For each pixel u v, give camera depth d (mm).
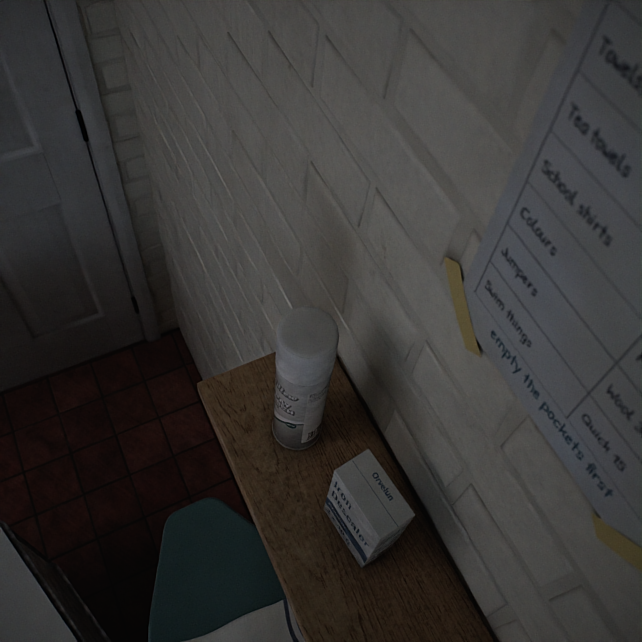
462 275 472
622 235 316
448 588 673
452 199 454
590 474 408
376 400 738
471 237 445
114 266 2062
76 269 2007
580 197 333
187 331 2290
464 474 593
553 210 356
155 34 1129
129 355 2443
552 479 457
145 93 1407
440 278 508
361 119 533
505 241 406
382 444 749
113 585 2025
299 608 650
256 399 765
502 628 630
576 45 303
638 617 421
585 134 316
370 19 466
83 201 1790
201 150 1106
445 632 650
